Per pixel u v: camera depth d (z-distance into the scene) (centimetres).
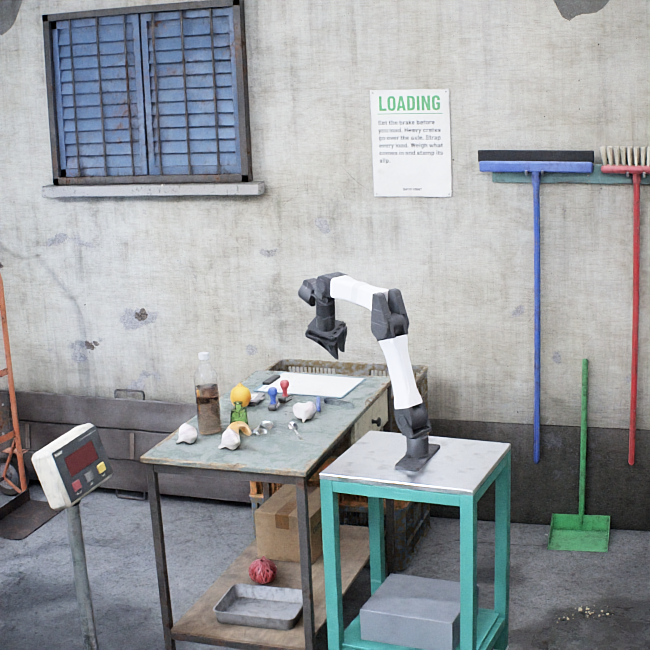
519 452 458.0
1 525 480.9
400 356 324.9
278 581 374.6
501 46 422.9
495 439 459.9
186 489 497.5
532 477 458.7
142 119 472.5
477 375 456.0
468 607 312.7
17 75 488.9
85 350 509.8
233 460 326.5
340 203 457.1
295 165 459.2
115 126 477.6
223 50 456.1
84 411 511.1
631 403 433.3
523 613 391.0
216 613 347.0
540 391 449.5
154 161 475.3
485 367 454.2
